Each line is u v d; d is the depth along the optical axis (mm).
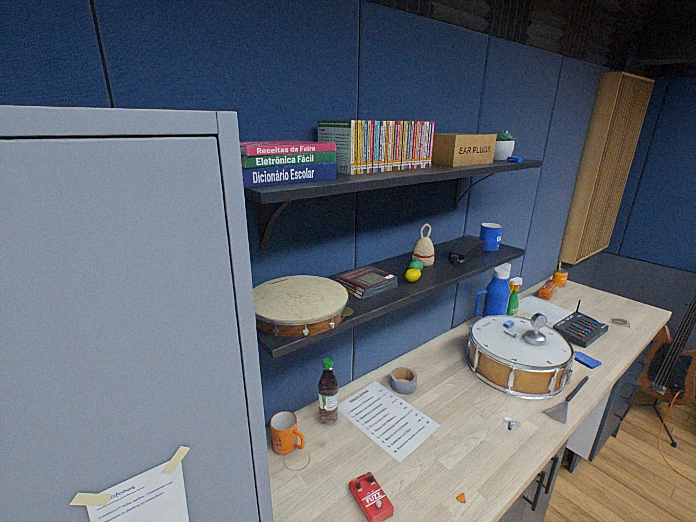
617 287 2846
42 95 630
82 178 335
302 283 995
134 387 421
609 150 2132
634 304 2013
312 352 1216
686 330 2271
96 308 373
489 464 1056
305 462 1055
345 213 1134
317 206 1060
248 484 580
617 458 2136
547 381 1292
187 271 421
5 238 314
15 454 365
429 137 1019
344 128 863
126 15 670
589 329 1686
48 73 627
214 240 431
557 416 1233
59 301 352
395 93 1122
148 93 725
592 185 2126
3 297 324
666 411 2492
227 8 769
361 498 921
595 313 1912
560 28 1639
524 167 1225
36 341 349
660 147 2470
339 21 937
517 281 1762
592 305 1996
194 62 760
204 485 526
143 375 424
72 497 413
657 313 1919
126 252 376
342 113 1022
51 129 312
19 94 612
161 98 741
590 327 1683
